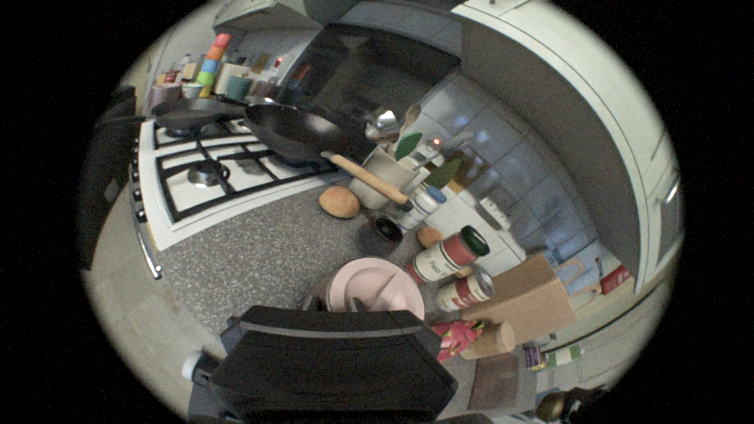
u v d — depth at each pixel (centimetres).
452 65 30.4
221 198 21.3
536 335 25.9
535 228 43.7
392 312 8.6
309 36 33.7
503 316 27.0
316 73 44.2
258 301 15.2
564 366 32.9
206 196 20.7
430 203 36.7
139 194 11.7
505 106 31.6
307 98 50.9
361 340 5.8
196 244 14.0
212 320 10.0
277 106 35.7
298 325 6.1
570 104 11.9
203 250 14.4
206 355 32.0
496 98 31.4
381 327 6.8
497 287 31.1
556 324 22.1
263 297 16.0
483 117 36.1
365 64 38.0
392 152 43.0
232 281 14.8
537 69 11.0
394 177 36.4
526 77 15.2
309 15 18.8
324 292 13.1
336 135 48.6
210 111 27.7
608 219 21.4
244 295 14.6
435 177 42.3
